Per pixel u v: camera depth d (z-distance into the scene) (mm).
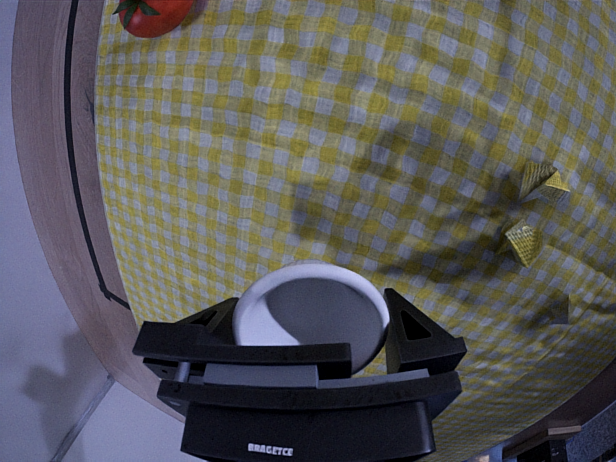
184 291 301
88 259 351
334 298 159
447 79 137
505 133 140
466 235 183
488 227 174
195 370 97
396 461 98
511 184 155
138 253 293
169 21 130
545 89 115
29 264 388
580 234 149
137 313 373
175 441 656
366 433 68
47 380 440
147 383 585
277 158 193
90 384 631
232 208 223
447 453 398
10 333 329
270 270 247
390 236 200
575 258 159
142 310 362
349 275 115
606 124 103
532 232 164
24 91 223
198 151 206
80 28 164
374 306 121
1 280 308
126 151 224
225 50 160
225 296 282
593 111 104
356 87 155
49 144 256
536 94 119
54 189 298
